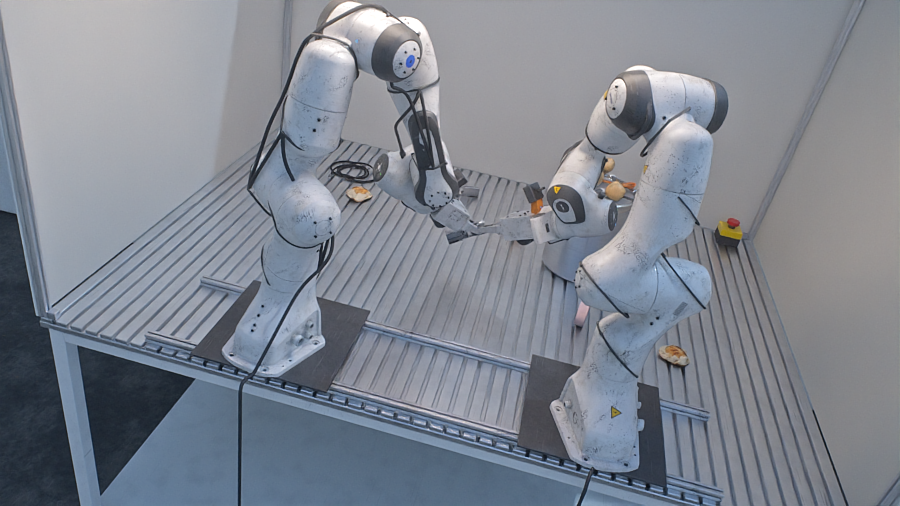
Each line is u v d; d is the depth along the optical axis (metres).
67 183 1.439
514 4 2.147
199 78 1.859
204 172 2.023
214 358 1.399
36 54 1.264
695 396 1.595
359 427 2.249
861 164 1.703
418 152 1.448
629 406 1.340
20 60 1.231
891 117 1.614
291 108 1.221
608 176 1.950
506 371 1.558
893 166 1.548
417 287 1.802
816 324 1.723
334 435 2.203
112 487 1.911
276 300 1.398
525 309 1.778
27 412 2.362
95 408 2.426
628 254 1.200
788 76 2.086
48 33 1.280
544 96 2.270
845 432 1.464
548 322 1.753
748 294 2.037
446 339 1.619
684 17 2.065
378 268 1.825
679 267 1.240
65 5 1.305
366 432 2.236
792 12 1.999
